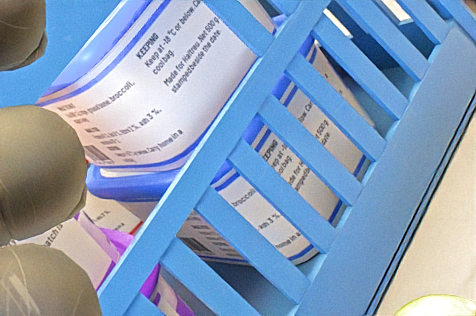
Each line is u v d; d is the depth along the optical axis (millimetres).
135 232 458
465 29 316
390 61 372
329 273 259
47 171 94
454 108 301
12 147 94
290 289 252
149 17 288
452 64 306
